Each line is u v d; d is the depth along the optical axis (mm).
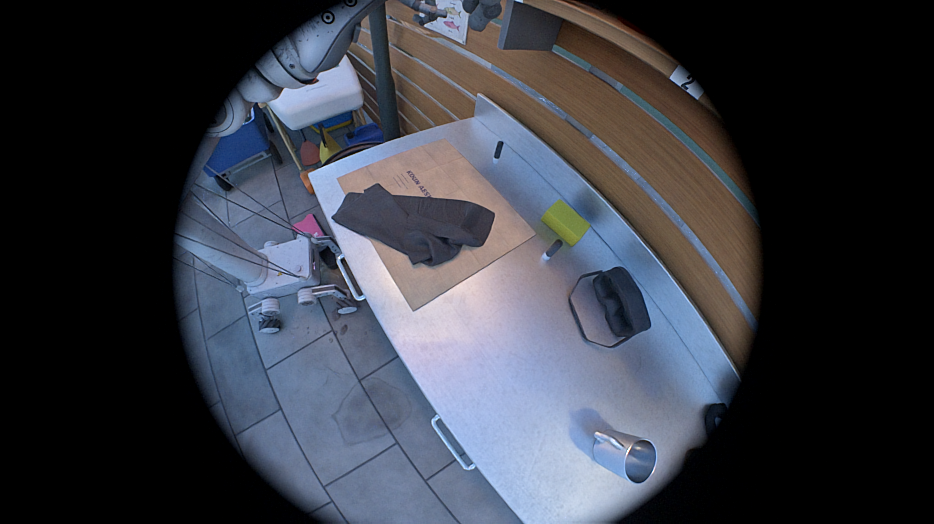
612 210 507
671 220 421
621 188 489
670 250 452
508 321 447
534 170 650
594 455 348
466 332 427
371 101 1578
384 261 459
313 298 993
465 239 476
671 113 314
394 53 942
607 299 463
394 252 470
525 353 425
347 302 1149
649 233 481
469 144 660
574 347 442
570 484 326
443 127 683
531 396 392
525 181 622
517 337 436
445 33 620
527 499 310
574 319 468
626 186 475
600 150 483
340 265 562
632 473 293
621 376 426
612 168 481
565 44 389
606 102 404
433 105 946
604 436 322
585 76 404
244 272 784
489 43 534
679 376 440
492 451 343
